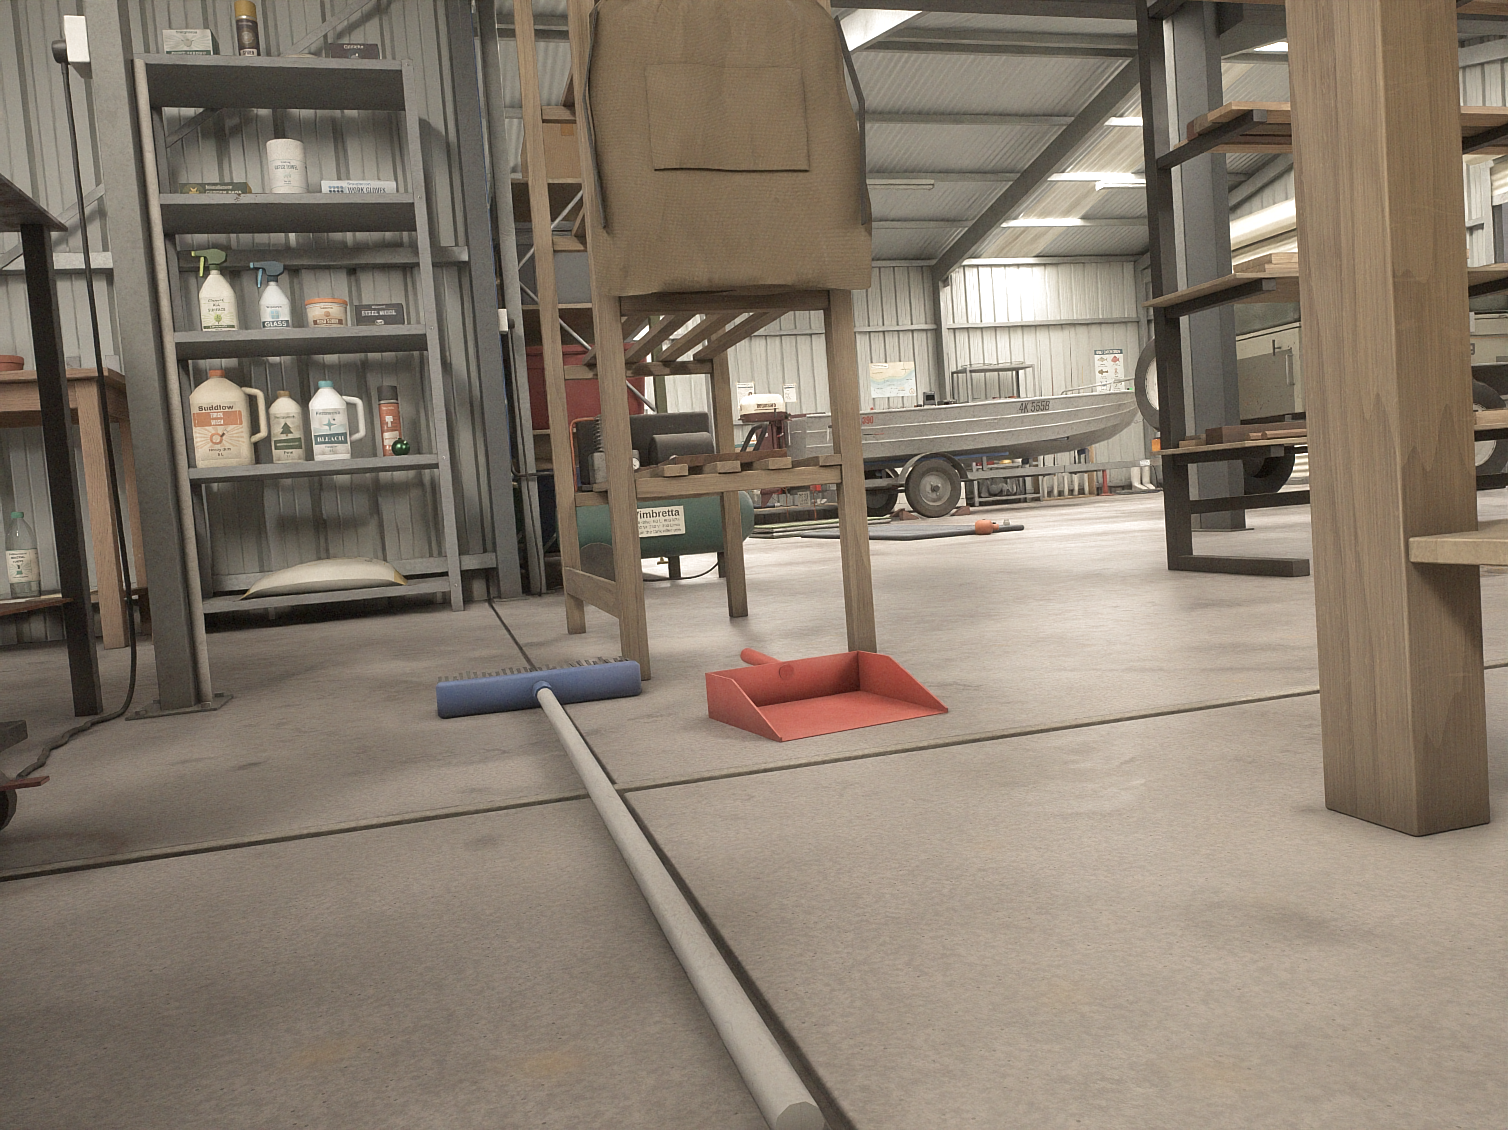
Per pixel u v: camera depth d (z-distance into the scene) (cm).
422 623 334.8
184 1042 64.9
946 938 71.3
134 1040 65.7
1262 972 63.1
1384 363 81.9
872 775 113.8
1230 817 91.3
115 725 184.8
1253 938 67.7
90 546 383.4
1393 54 80.2
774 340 1376.7
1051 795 101.6
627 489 186.9
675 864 90.3
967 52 956.2
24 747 170.3
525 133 264.7
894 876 83.5
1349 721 88.2
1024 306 1463.5
